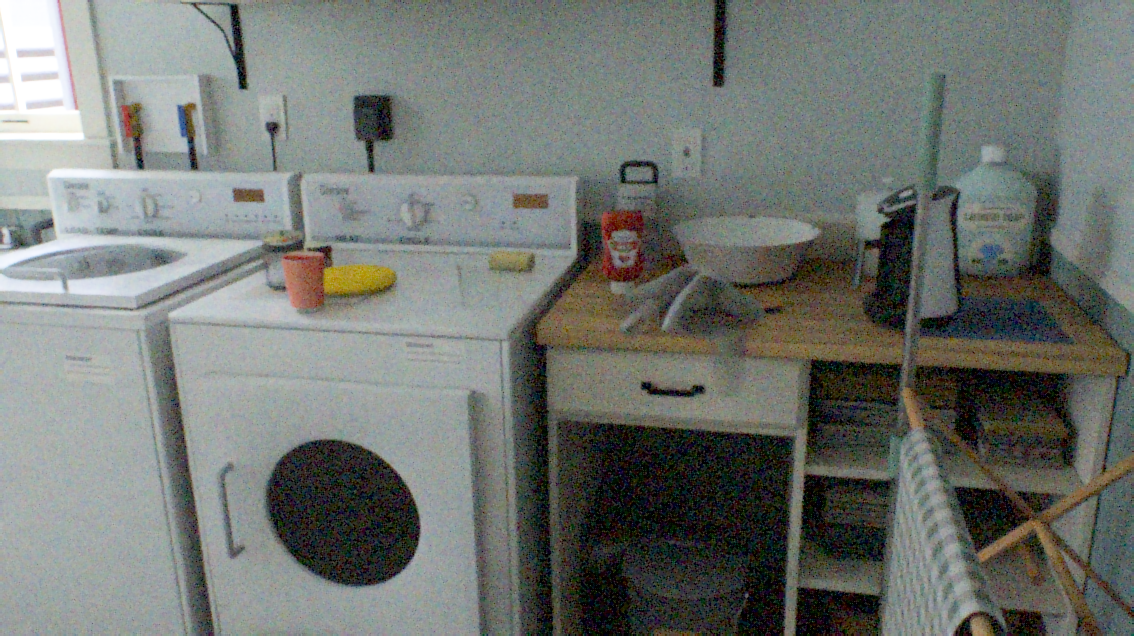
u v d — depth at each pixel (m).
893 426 1.800
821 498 2.066
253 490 1.864
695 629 1.934
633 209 2.126
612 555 2.274
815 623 2.233
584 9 2.188
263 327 1.796
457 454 1.738
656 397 1.762
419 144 2.371
